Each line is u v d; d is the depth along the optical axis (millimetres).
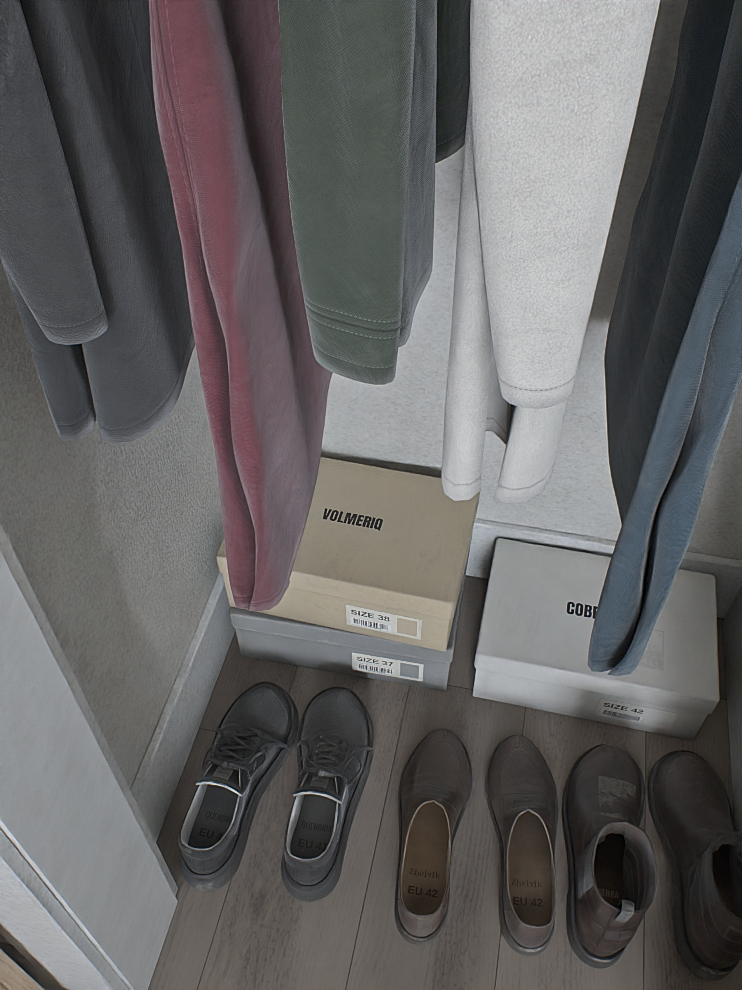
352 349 541
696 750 1314
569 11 371
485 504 1408
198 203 521
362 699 1374
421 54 497
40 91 465
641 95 909
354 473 1353
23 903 790
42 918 816
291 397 716
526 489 626
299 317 783
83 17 553
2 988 887
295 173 468
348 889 1185
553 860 1143
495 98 406
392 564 1236
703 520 1332
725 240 471
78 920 864
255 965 1124
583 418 1237
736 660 1350
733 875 1147
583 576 1375
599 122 399
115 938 967
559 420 601
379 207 462
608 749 1259
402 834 1200
